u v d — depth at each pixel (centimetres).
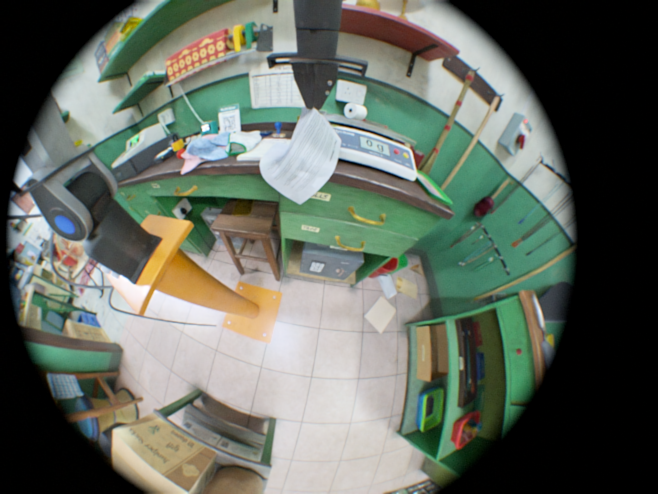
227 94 40.1
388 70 21.0
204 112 47.1
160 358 54.1
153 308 75.3
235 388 53.4
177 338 66.4
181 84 30.6
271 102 43.7
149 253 14.2
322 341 74.2
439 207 23.2
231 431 29.1
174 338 65.8
